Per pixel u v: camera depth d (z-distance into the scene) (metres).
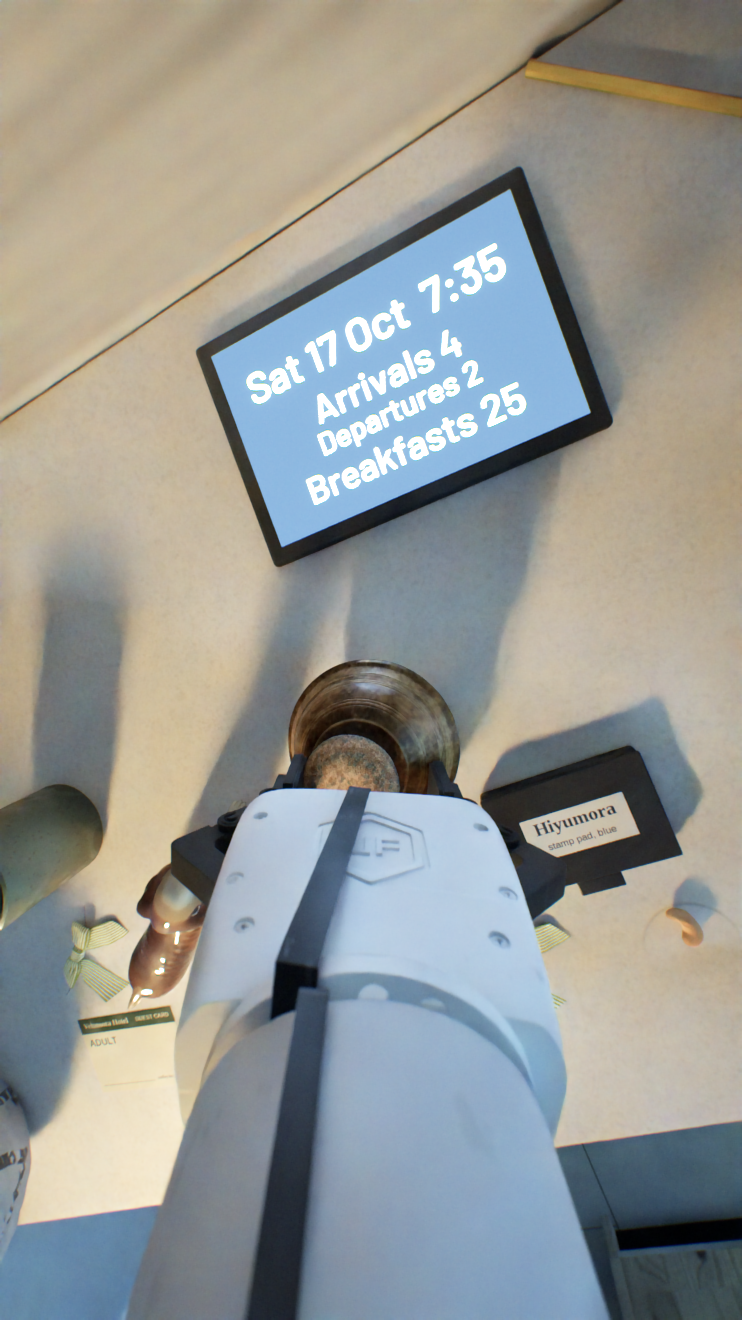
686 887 0.326
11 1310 0.841
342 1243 0.059
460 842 0.165
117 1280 0.998
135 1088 0.441
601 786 0.316
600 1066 0.350
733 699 0.310
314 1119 0.070
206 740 0.394
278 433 0.348
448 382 0.320
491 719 0.343
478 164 0.313
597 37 0.293
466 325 0.315
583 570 0.322
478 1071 0.084
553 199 0.306
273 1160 0.065
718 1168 1.065
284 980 0.099
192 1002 0.109
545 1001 0.111
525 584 0.330
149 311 0.366
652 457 0.307
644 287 0.300
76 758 0.422
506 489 0.327
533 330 0.307
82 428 0.392
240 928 0.124
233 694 0.385
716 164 0.286
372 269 0.324
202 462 0.372
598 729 0.329
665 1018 0.337
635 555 0.314
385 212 0.328
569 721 0.332
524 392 0.311
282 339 0.341
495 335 0.311
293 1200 0.062
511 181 0.302
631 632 0.319
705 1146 1.067
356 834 0.157
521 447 0.315
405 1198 0.063
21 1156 0.423
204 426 0.369
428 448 0.327
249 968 0.112
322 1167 0.067
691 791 0.320
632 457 0.309
